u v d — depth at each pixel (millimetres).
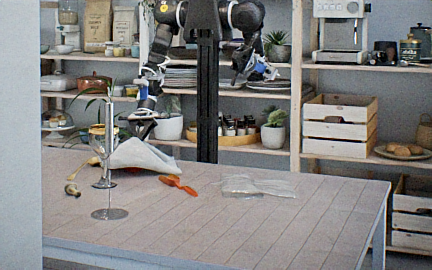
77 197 1697
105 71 4289
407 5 3545
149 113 2051
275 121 3364
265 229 1462
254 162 3933
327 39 3460
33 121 1285
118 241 1384
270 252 1323
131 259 1336
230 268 1249
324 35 3465
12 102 1221
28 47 1263
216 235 1422
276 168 3882
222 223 1503
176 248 1344
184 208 1615
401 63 3138
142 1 3528
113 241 1384
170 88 3592
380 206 1636
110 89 3513
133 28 4077
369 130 3278
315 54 3287
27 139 1268
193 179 1892
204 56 2324
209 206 1632
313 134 3277
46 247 1430
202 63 2329
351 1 3213
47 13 4434
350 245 1364
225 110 3984
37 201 1305
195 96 4054
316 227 1477
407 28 3552
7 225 1217
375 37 3619
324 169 3716
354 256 1303
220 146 3465
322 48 3472
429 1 3501
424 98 3540
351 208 1619
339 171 3686
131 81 4219
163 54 2356
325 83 3741
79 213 1573
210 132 2331
